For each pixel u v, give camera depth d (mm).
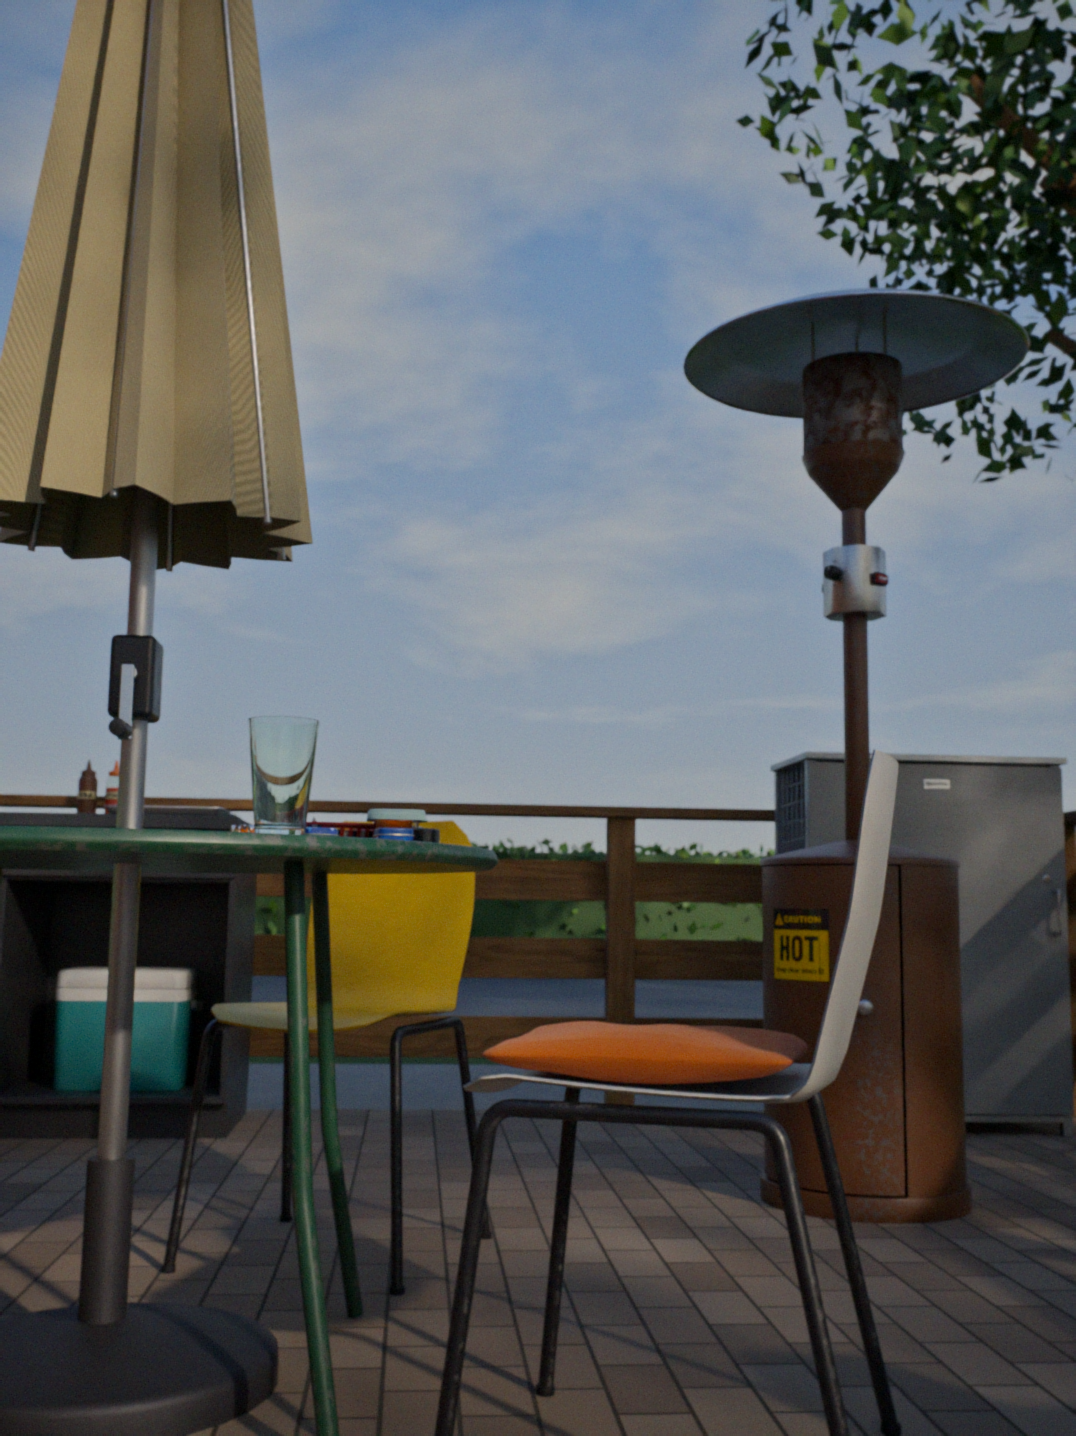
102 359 2011
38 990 4507
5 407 2019
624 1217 3135
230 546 2302
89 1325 1974
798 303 3260
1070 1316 2425
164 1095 4118
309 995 3037
